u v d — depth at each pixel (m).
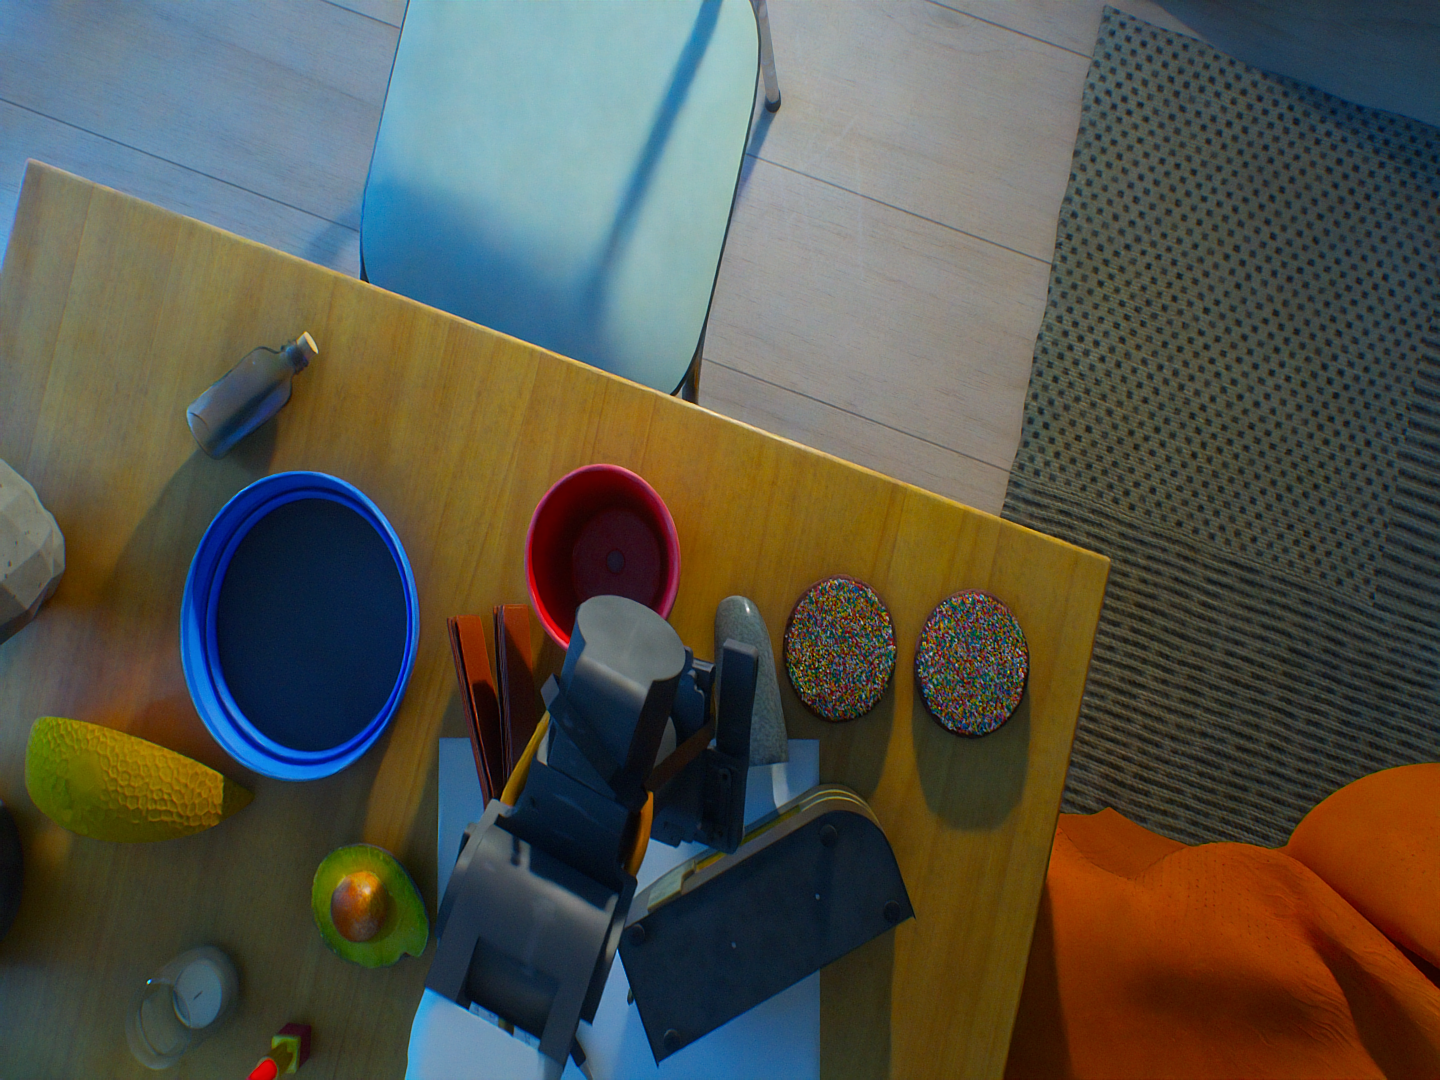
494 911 0.476
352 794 0.838
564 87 1.146
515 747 0.758
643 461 0.841
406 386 0.847
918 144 1.601
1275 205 1.580
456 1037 0.459
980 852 0.825
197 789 0.794
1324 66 1.591
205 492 0.848
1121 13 1.595
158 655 0.845
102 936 0.839
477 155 1.145
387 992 0.832
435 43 1.148
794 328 1.596
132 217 0.857
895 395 1.590
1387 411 1.566
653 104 1.142
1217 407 1.572
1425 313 1.570
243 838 0.839
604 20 1.144
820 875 0.742
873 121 1.604
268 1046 0.833
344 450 0.847
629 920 0.754
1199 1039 1.084
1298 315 1.574
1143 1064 1.086
